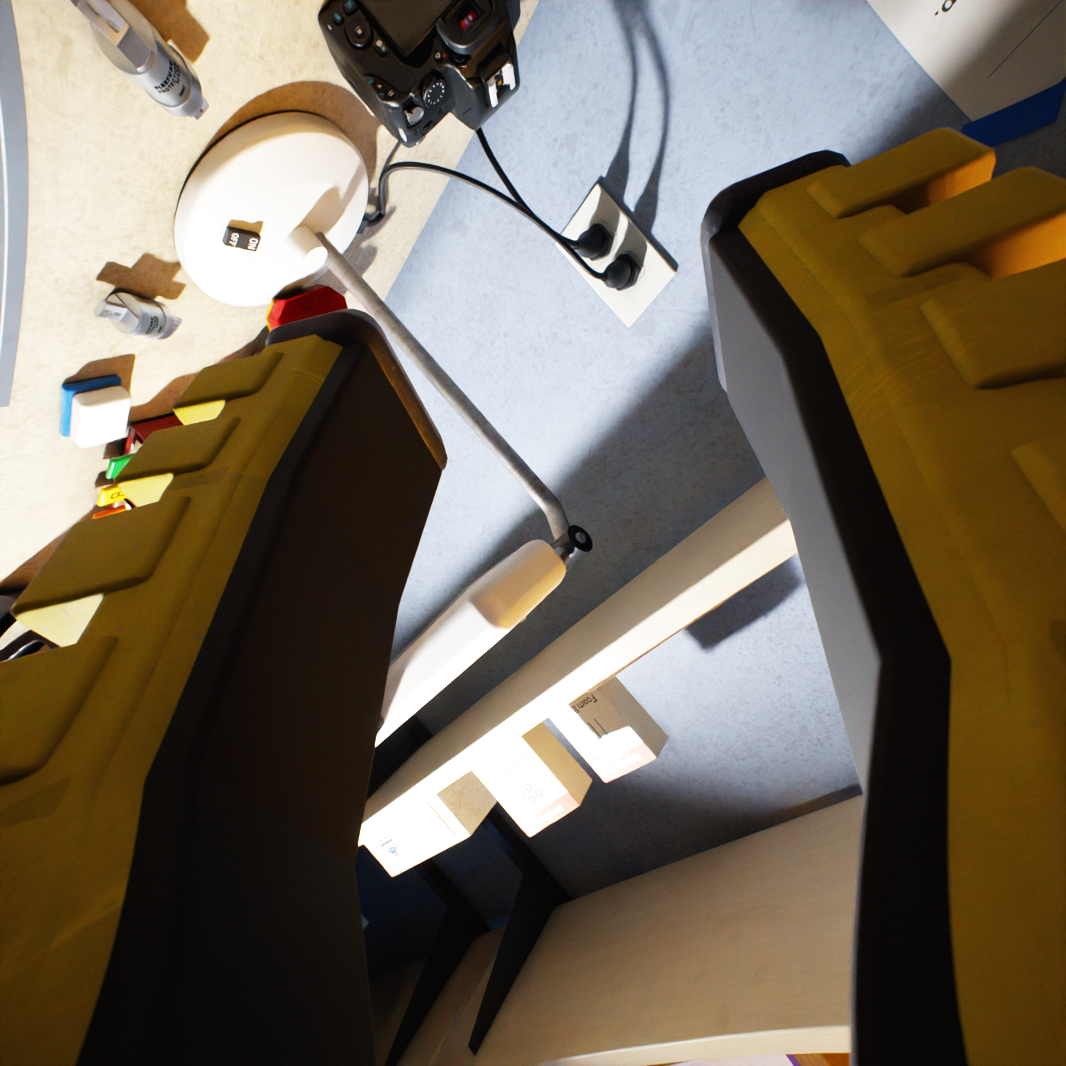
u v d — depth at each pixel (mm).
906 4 502
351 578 60
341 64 466
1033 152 499
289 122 478
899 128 522
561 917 1037
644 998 728
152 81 383
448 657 273
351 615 59
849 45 520
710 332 641
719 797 865
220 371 69
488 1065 862
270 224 514
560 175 652
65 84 393
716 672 791
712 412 670
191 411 67
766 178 60
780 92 546
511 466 549
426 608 993
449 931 1217
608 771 738
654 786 913
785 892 695
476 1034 916
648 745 693
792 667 741
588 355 710
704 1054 629
